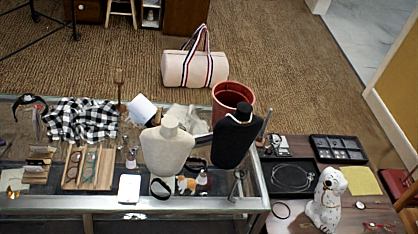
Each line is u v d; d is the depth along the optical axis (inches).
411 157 110.01
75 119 50.74
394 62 120.32
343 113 125.96
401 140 114.57
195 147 52.05
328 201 50.52
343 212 56.02
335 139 67.64
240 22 160.58
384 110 123.29
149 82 119.62
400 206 86.09
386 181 103.61
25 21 132.27
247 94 54.83
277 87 130.20
